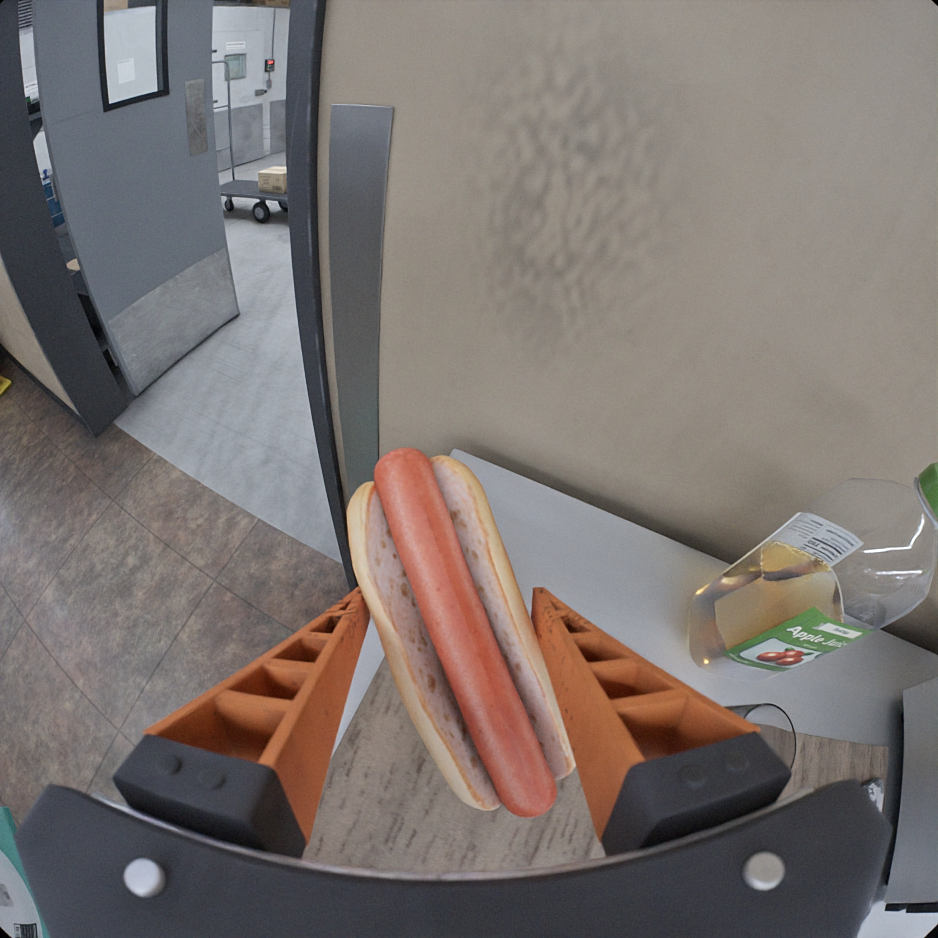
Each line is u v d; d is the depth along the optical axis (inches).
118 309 48.82
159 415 59.01
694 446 14.19
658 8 5.04
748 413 12.23
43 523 42.17
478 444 18.79
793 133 5.90
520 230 11.20
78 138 26.62
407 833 8.69
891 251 6.34
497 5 6.22
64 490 46.44
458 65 7.88
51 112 20.41
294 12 6.79
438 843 8.60
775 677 12.96
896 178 4.97
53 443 50.79
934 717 8.75
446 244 12.40
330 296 15.69
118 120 30.47
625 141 8.13
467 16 6.65
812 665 13.34
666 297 10.88
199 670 37.89
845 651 13.84
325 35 7.69
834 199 6.47
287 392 66.60
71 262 60.34
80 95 22.53
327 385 19.76
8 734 22.95
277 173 100.25
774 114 5.81
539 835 9.02
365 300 15.13
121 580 41.48
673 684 2.91
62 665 32.01
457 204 11.23
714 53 5.38
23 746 23.18
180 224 52.62
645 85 6.79
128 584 41.48
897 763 9.65
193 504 50.74
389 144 10.26
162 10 22.76
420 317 14.95
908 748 9.31
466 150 9.83
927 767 7.52
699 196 8.37
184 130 41.88
